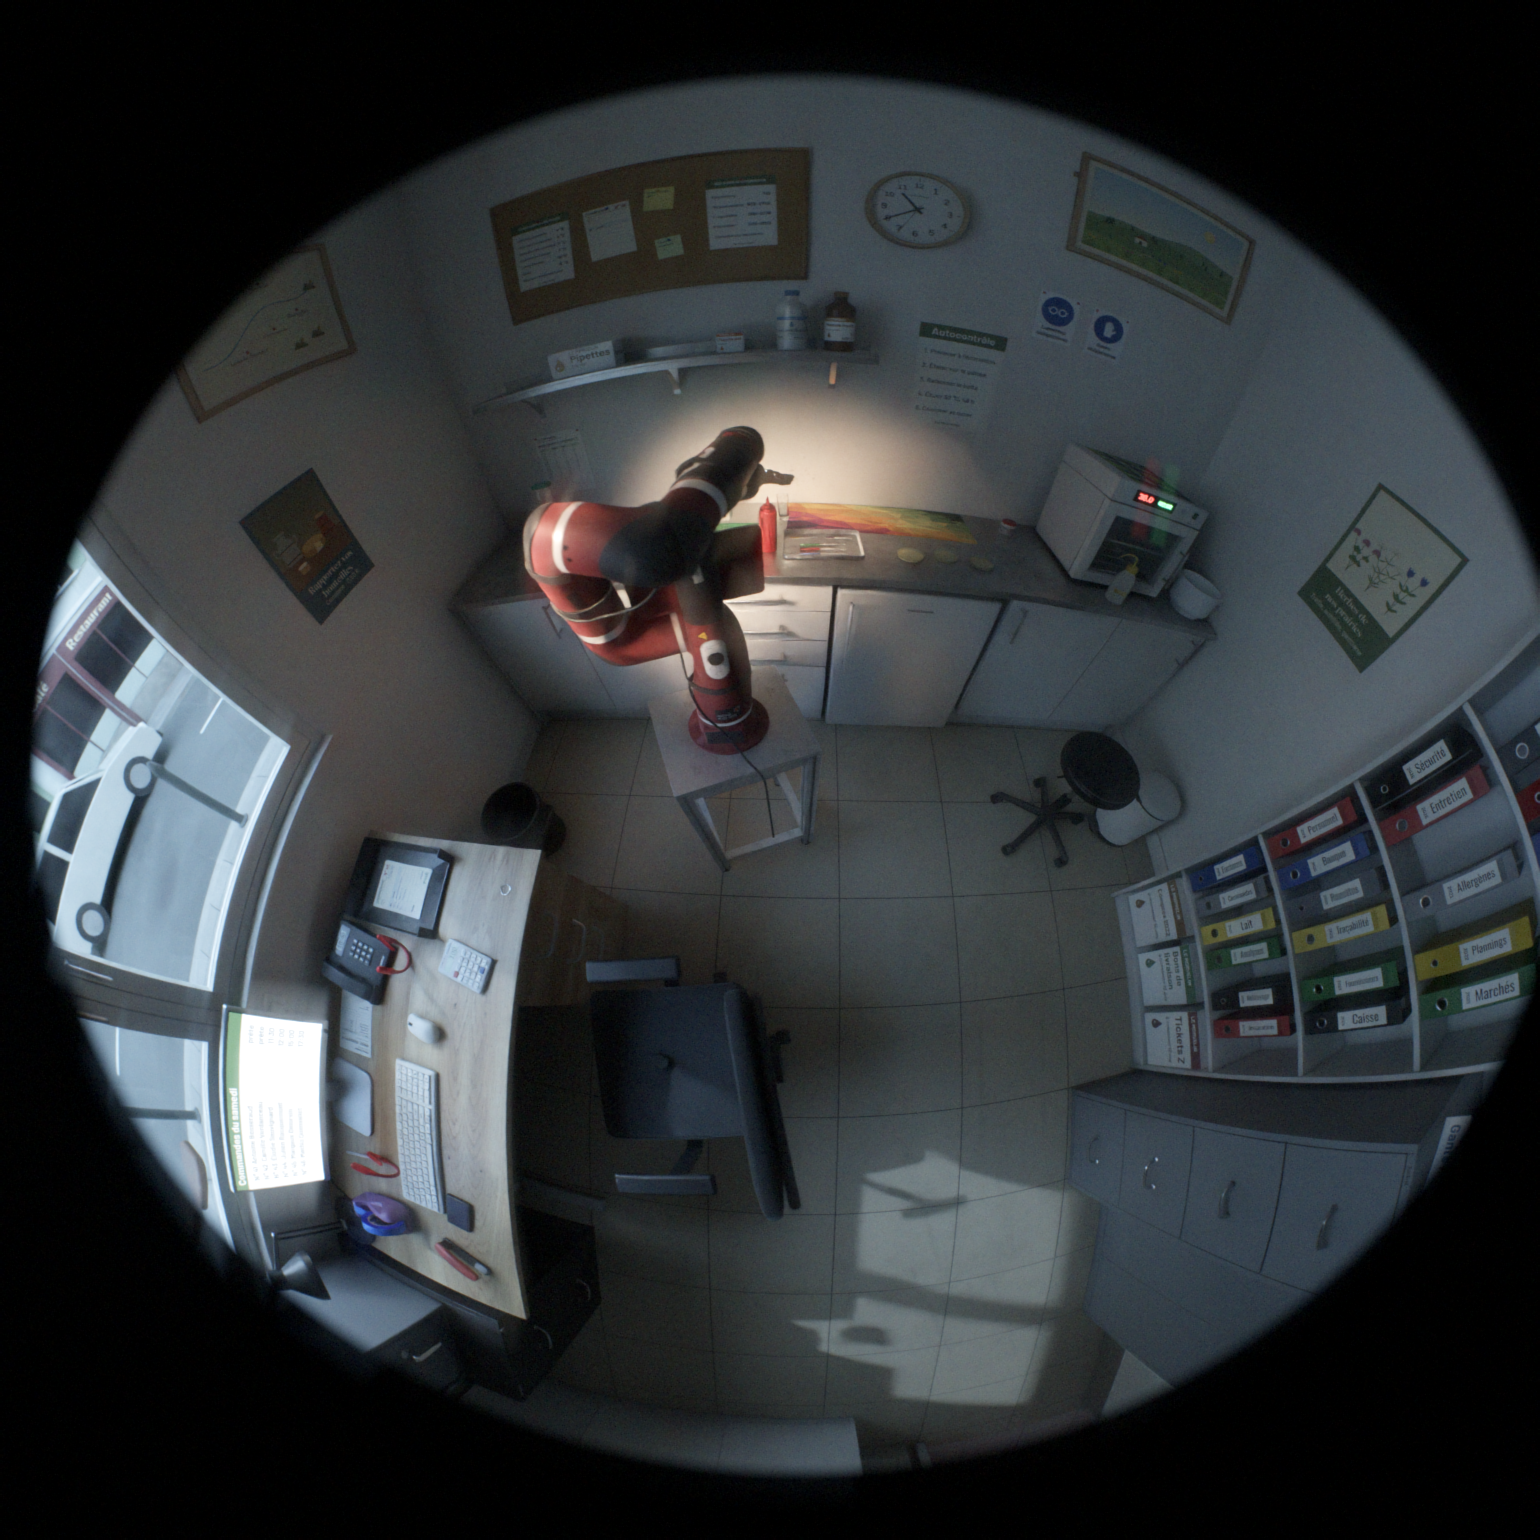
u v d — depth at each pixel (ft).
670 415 3.756
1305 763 2.866
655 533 1.393
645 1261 2.654
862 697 5.913
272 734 2.056
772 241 1.825
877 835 5.767
